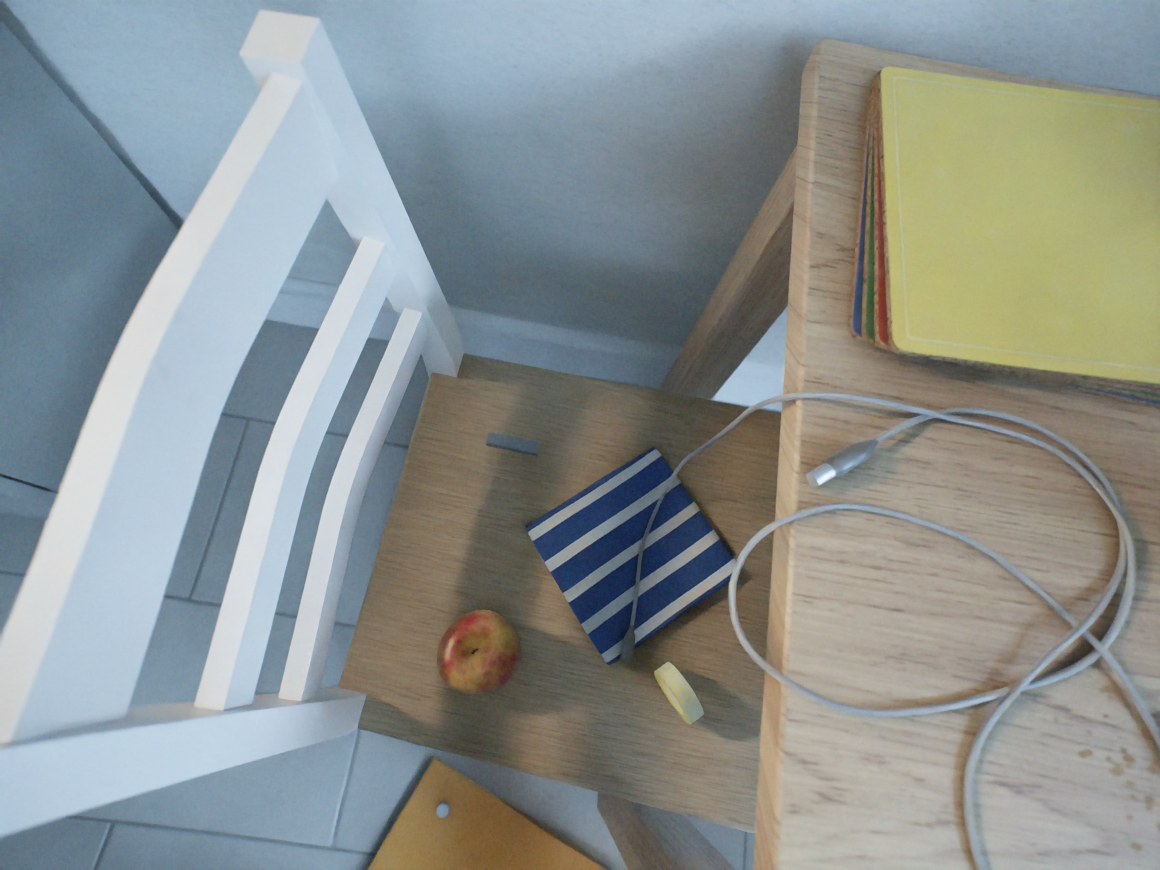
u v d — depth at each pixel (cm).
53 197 70.9
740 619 65.4
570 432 69.6
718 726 62.2
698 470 69.6
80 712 28.1
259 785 96.9
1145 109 46.9
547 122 66.1
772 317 73.2
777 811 33.6
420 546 64.7
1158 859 34.6
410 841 95.3
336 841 95.6
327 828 96.0
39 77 67.2
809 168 46.2
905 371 41.8
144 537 30.8
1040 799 34.9
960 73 49.8
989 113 45.6
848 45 49.6
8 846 92.4
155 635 101.5
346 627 104.4
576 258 88.1
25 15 64.4
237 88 68.2
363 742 99.7
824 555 37.8
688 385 94.1
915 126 44.7
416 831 95.7
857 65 49.1
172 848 93.7
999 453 40.7
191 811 95.2
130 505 29.4
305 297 107.9
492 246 88.4
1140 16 48.7
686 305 95.2
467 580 64.1
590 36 56.1
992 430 40.8
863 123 47.5
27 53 65.6
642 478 67.6
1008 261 42.1
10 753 24.3
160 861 93.2
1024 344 40.4
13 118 65.1
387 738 100.2
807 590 37.1
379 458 112.9
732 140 64.6
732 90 59.1
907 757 34.9
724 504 68.8
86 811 94.2
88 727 28.9
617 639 62.7
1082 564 39.0
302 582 105.8
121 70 68.7
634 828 72.8
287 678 47.7
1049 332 40.8
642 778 60.3
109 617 29.1
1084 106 46.5
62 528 26.9
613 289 94.1
